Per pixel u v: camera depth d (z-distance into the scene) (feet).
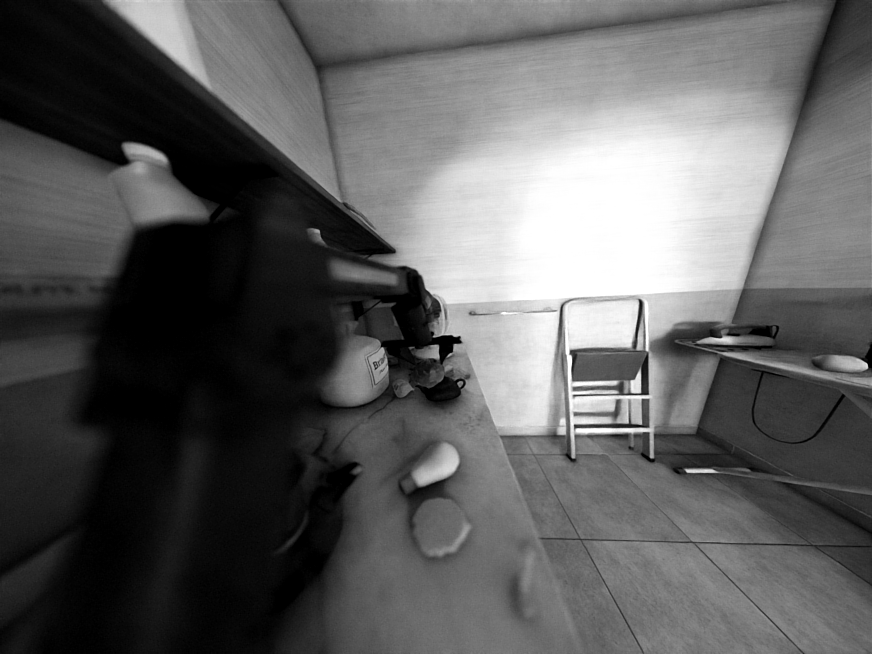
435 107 2.841
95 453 0.837
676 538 2.462
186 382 0.216
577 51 2.605
